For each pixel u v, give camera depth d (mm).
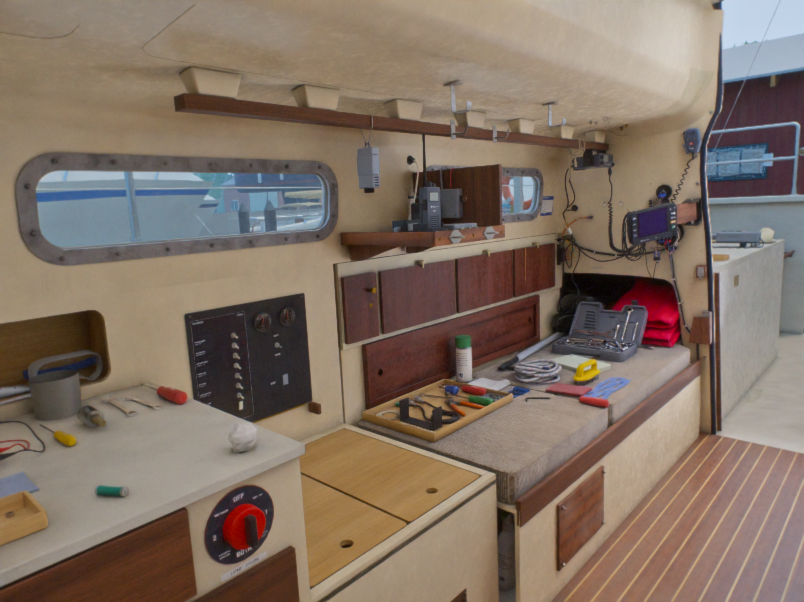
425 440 1794
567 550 1771
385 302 2063
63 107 1208
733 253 3270
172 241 1464
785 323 4812
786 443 2729
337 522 1349
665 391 2390
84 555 760
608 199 2789
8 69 1048
